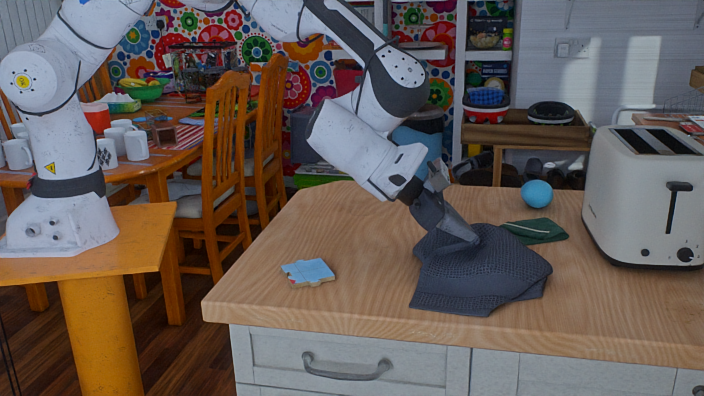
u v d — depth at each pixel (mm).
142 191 2789
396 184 943
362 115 986
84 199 1151
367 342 964
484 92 2610
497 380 936
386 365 966
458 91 3357
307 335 985
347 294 965
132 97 3297
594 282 977
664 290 947
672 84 2589
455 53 3558
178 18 3853
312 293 971
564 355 852
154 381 2220
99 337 1239
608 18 2554
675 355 816
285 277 1025
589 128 2619
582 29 2591
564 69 2662
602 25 2568
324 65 3754
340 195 1398
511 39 3218
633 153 987
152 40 3944
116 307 1248
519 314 894
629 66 2601
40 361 2359
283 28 999
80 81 1125
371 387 993
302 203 1356
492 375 935
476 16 3416
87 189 1148
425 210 956
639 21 2533
